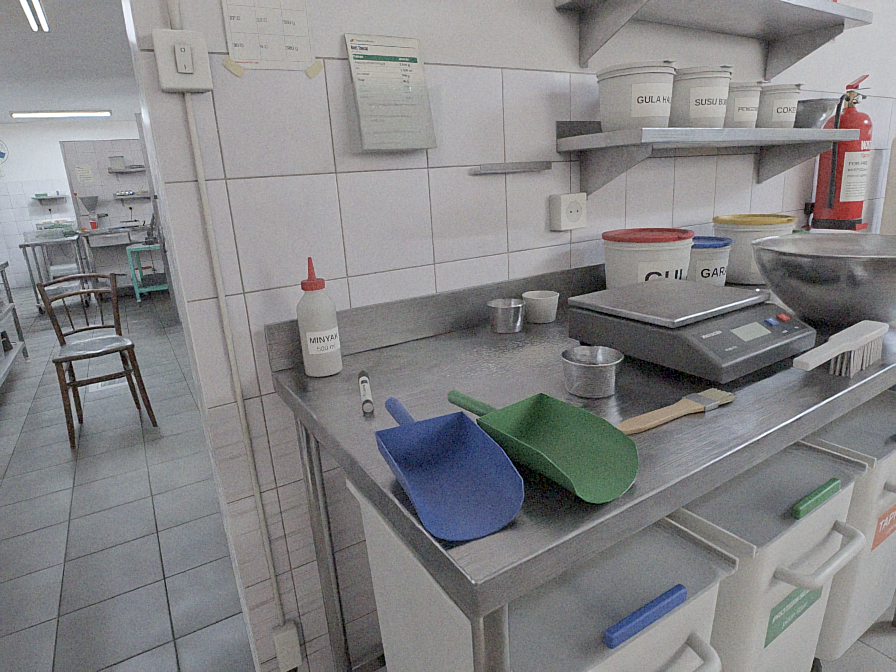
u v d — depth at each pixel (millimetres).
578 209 1300
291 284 1018
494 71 1151
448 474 610
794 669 1019
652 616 663
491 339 1114
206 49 840
